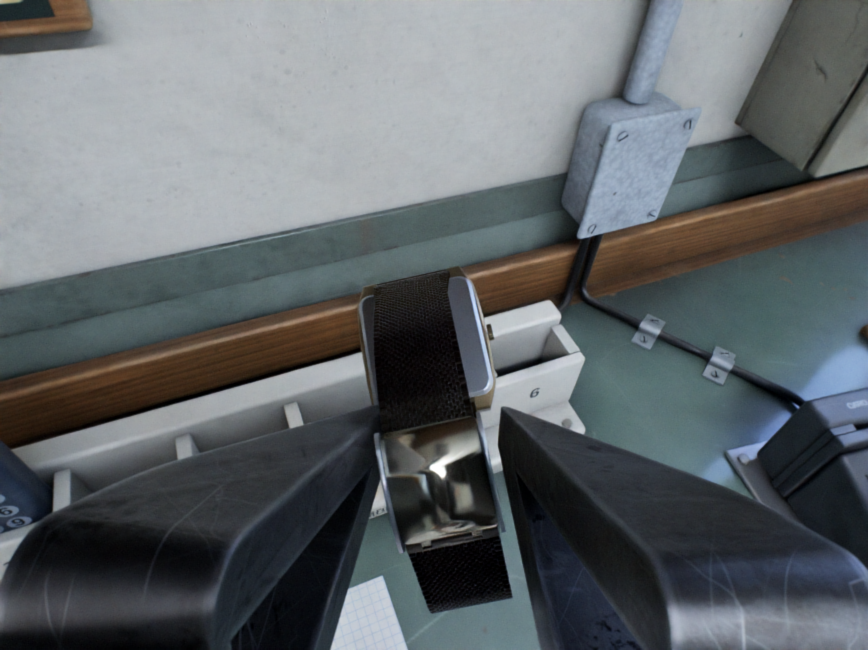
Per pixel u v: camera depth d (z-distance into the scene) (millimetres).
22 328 329
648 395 430
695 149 445
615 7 332
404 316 119
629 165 375
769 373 450
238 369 407
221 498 62
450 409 102
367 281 416
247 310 391
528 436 99
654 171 389
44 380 352
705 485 72
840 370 456
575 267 462
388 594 328
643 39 339
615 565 60
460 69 322
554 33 329
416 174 363
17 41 235
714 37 376
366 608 322
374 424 108
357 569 336
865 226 585
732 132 453
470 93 336
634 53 361
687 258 538
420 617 321
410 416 102
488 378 133
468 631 317
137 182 297
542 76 347
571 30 332
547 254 454
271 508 60
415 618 320
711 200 510
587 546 69
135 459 314
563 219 450
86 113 265
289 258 367
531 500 104
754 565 51
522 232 443
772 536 56
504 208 410
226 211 330
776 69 402
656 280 516
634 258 500
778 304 502
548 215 440
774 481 378
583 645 82
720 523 60
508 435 116
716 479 387
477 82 332
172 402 406
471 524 99
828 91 373
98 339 360
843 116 368
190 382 397
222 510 59
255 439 86
